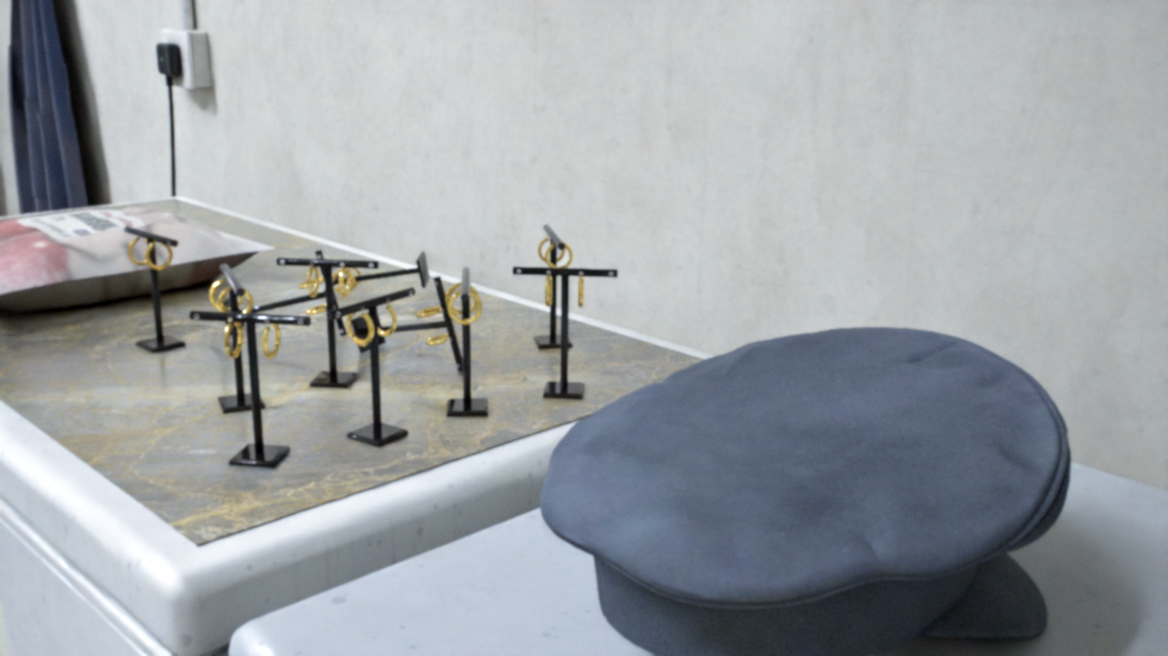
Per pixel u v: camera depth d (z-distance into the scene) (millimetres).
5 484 797
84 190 2104
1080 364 874
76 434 806
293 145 1638
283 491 721
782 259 1056
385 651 554
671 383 666
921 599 539
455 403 865
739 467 553
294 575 665
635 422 624
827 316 1032
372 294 1180
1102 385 864
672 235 1148
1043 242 876
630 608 554
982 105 891
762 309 1084
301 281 1227
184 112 1862
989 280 914
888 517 488
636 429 616
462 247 1399
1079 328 869
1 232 1149
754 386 638
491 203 1343
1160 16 787
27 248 1082
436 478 748
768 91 1032
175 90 1871
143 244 1133
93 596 726
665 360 987
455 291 1197
